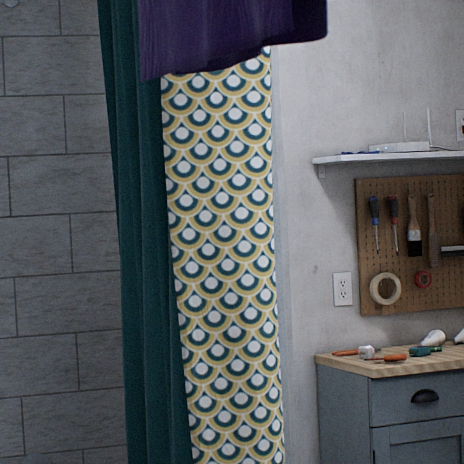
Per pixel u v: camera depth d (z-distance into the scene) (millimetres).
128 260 1427
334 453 3943
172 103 1223
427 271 4179
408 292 4156
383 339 4147
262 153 1250
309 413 4061
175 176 1220
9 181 1473
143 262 1349
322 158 3964
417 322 4189
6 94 1472
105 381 1511
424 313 4197
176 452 1261
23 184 1479
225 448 1226
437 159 4213
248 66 1244
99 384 1509
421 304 4172
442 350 3968
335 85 4089
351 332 4109
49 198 1489
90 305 1505
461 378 3767
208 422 1224
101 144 1509
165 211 1286
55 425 1491
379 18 4142
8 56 1473
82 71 1502
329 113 4082
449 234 4207
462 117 4238
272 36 691
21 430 1478
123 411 1518
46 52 1487
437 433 3741
